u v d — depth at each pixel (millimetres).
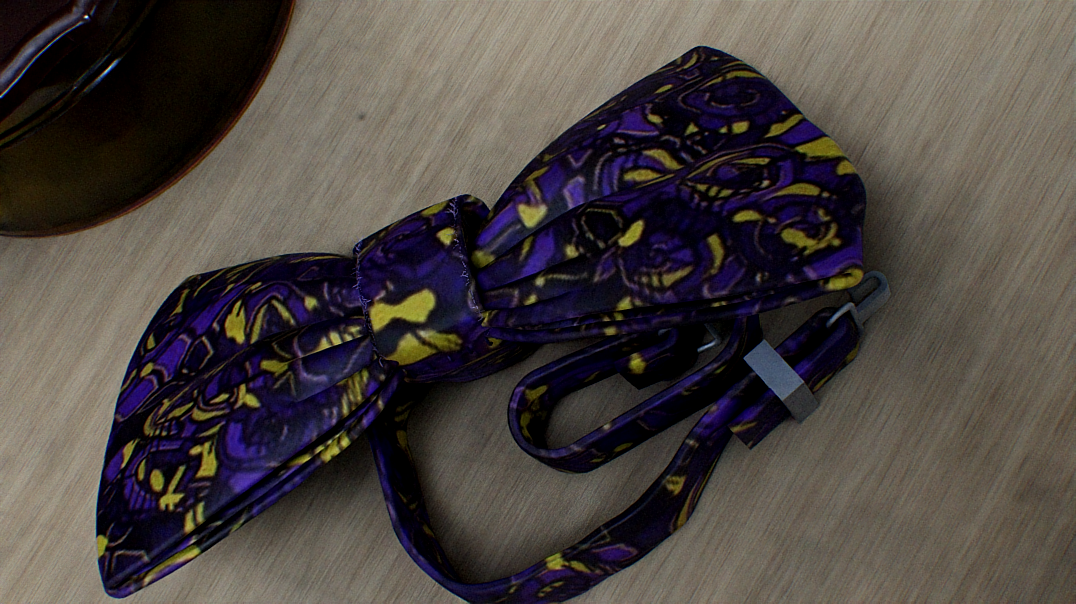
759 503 197
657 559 200
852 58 214
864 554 190
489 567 209
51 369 251
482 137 233
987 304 195
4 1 210
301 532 222
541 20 236
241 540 225
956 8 210
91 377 247
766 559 194
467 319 188
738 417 188
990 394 191
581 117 228
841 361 193
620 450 202
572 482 208
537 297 184
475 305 187
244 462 188
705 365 191
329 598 217
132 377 222
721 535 198
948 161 203
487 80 236
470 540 211
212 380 201
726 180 182
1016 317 193
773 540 195
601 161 195
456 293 188
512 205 195
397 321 190
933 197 202
